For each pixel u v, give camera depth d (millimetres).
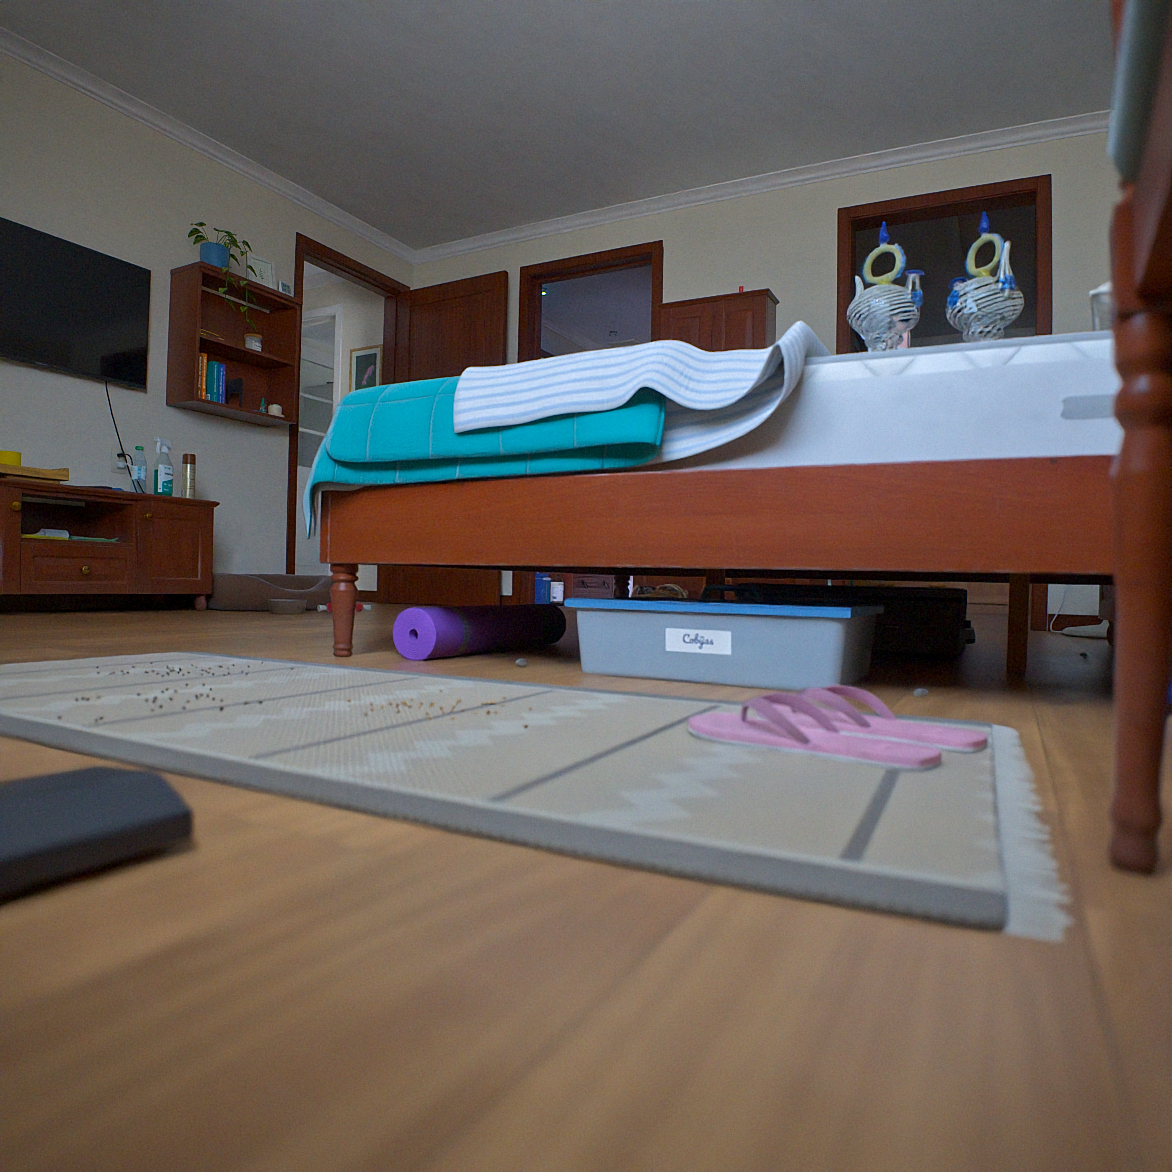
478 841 527
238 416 4055
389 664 1591
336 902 419
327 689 1174
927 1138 242
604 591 6186
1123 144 420
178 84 3415
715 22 2991
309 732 848
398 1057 282
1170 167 323
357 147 3966
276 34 3091
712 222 4347
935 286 5621
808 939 388
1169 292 457
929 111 3511
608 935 389
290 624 2794
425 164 4134
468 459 1504
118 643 1880
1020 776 731
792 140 3812
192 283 3699
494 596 4837
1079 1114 252
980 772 727
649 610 1433
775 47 3125
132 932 372
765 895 444
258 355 4026
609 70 3314
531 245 4898
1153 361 464
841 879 454
